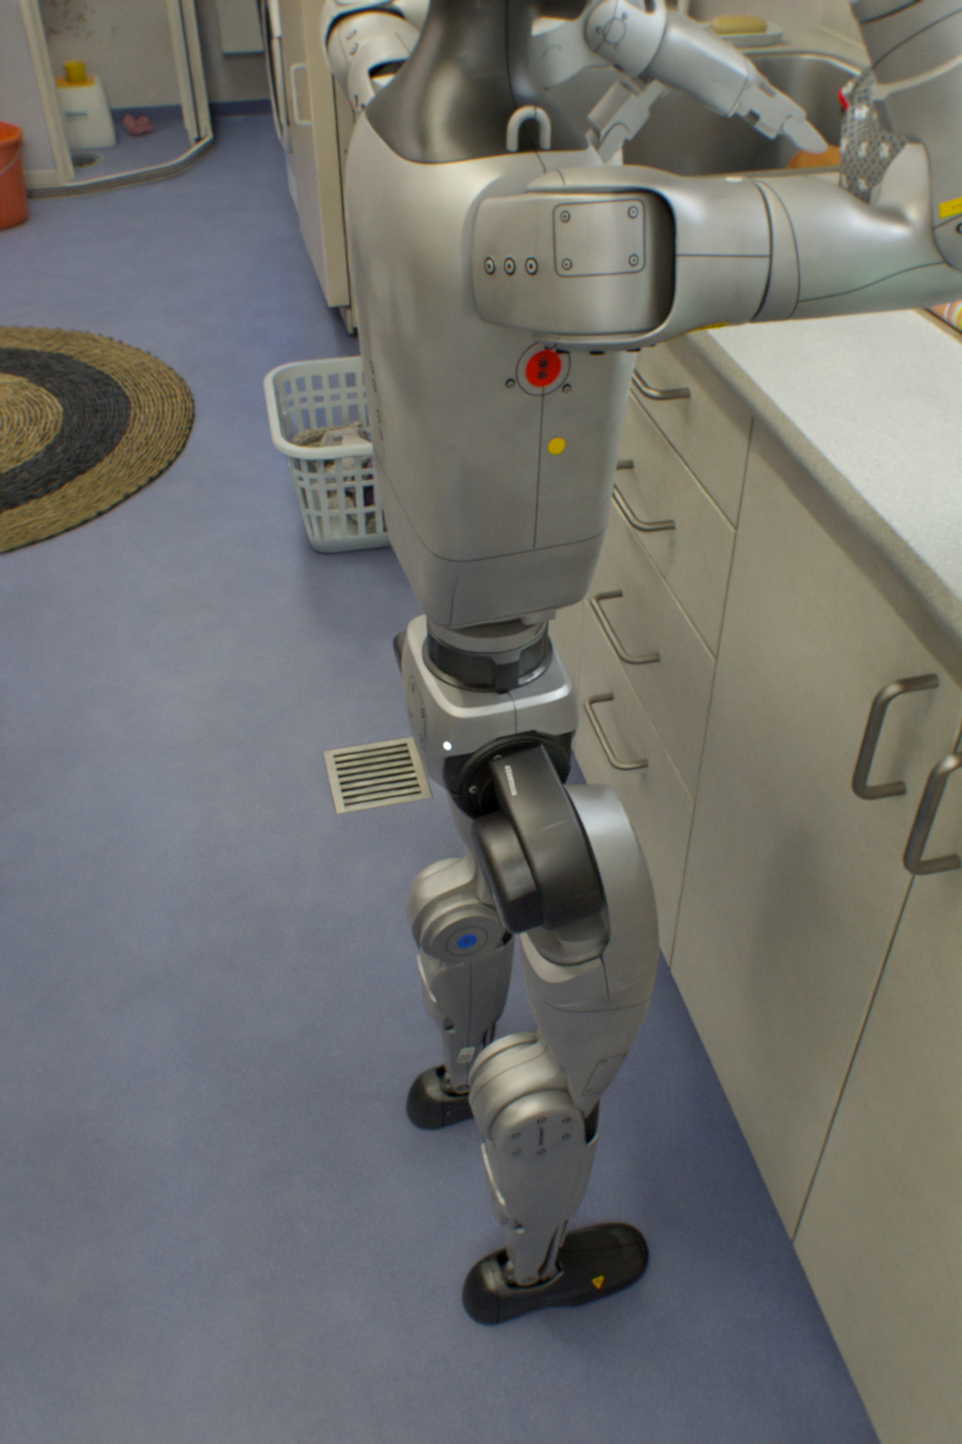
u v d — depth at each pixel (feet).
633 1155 4.657
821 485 2.765
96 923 5.530
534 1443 3.895
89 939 5.460
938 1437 3.158
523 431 2.203
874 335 3.259
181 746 6.452
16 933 5.486
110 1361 4.086
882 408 2.930
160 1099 4.842
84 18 14.748
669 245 1.843
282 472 8.696
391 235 2.072
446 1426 3.933
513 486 2.276
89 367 9.957
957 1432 3.051
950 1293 2.973
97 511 8.222
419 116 2.017
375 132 2.157
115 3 14.727
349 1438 3.906
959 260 1.910
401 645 3.320
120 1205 4.505
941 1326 3.046
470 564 2.376
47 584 7.614
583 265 1.806
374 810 6.085
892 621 2.747
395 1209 4.493
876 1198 3.299
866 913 3.095
